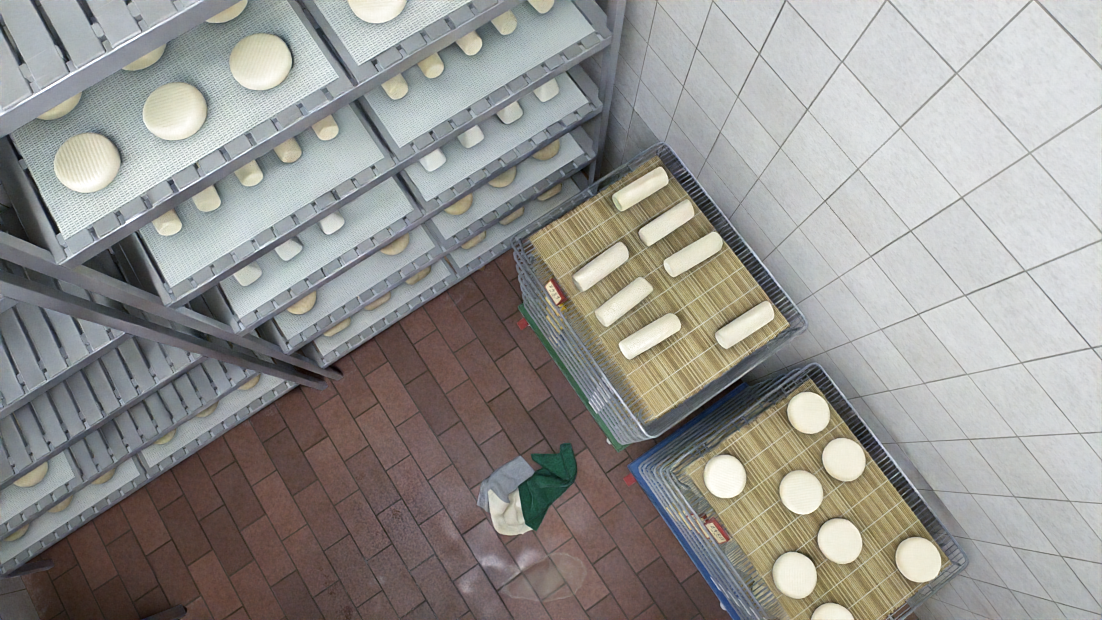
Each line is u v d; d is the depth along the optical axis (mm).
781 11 1093
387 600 2249
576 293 1560
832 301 1508
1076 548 1227
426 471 2351
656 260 1579
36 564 2204
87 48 765
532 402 2407
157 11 776
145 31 775
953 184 983
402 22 1112
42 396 1568
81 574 2270
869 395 1614
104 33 772
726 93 1389
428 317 2483
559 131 1730
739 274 1570
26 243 970
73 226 1028
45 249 1023
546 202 2319
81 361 1292
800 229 1448
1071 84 738
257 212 1353
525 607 2243
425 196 1682
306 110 1080
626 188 1574
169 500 2329
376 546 2291
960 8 805
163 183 1048
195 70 1093
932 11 842
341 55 1101
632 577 2264
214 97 1081
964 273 1073
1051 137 798
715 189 1700
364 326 2217
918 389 1401
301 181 1369
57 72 758
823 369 1629
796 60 1132
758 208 1559
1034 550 1359
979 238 1000
